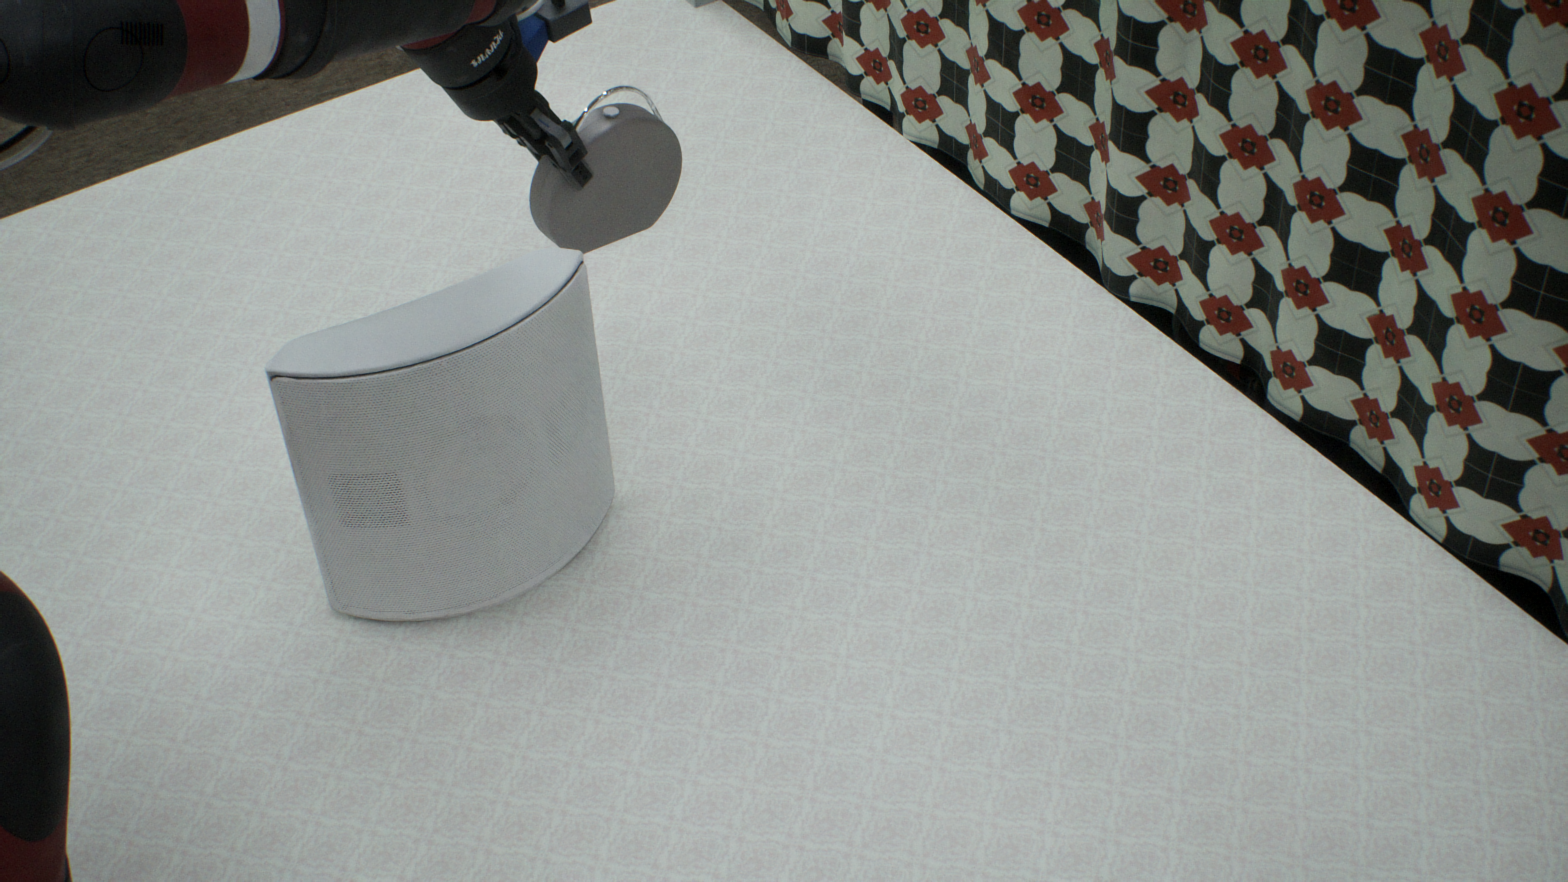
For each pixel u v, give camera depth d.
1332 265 1.689
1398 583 1.654
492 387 1.527
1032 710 1.566
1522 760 1.507
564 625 1.653
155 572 1.718
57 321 1.998
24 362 1.949
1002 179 2.064
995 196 2.091
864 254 2.030
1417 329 1.633
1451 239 1.545
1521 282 1.494
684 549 1.716
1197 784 1.504
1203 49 1.732
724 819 1.496
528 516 1.630
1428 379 1.631
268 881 1.465
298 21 1.200
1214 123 1.745
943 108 2.132
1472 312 1.545
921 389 1.866
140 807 1.521
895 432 1.821
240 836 1.498
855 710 1.572
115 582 1.710
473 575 1.634
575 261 1.573
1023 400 1.848
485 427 1.572
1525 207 1.458
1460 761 1.509
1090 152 1.949
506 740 1.561
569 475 1.649
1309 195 1.669
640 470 1.795
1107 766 1.520
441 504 1.574
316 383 1.480
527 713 1.582
